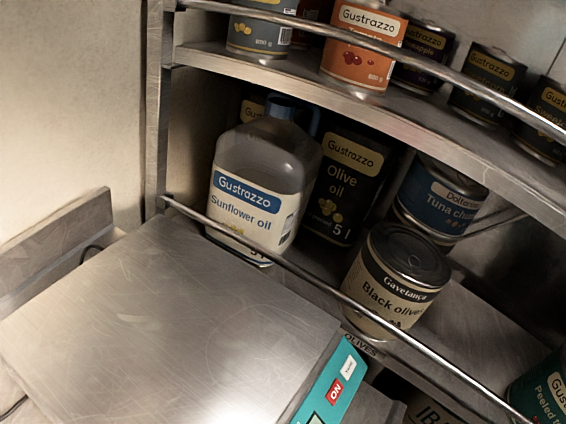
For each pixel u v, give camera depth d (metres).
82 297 0.410
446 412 0.716
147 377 0.349
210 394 0.341
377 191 0.593
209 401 0.336
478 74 0.363
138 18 0.438
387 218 0.627
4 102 0.374
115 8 0.399
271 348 0.377
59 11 0.346
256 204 0.572
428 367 0.541
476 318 0.621
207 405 0.333
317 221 0.702
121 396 0.335
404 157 0.659
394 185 0.715
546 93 0.308
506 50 0.387
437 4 0.419
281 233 0.600
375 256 0.501
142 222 0.770
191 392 0.341
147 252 0.462
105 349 0.367
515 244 0.574
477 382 0.434
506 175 0.285
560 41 0.314
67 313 0.394
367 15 0.303
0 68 0.341
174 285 0.428
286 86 0.406
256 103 0.624
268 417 0.327
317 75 0.409
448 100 0.441
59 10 0.345
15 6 0.303
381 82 0.365
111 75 0.474
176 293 0.420
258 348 0.377
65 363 0.354
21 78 0.371
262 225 0.593
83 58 0.419
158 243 0.474
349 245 0.700
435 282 0.459
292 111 0.497
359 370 0.404
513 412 0.402
